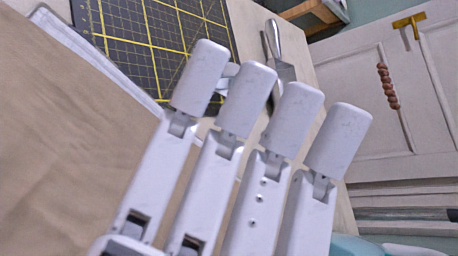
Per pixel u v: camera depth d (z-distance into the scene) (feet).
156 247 0.693
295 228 0.364
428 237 2.728
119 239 0.294
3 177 0.495
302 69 1.981
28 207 0.515
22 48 0.596
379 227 2.977
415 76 5.092
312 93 0.381
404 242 2.699
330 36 6.353
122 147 0.718
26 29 0.613
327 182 0.396
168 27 0.982
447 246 2.501
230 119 0.387
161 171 0.359
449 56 4.842
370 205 5.683
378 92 5.432
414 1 5.484
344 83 5.768
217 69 0.383
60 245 0.541
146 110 0.796
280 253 0.366
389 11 5.711
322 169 0.387
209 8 1.220
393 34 5.256
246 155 1.171
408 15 5.124
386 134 5.380
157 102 0.844
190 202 0.352
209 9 1.218
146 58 0.867
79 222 0.589
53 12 0.677
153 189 0.349
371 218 2.477
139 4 0.903
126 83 0.771
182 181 0.811
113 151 0.698
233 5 1.423
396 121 5.299
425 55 4.993
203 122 1.014
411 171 5.169
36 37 0.624
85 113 0.662
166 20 0.984
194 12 1.126
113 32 0.797
